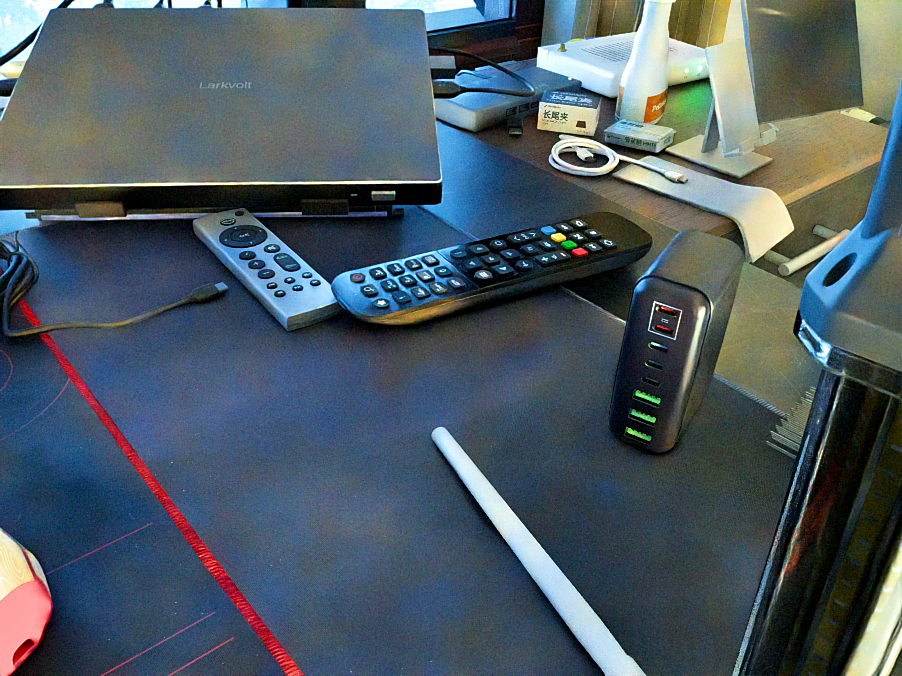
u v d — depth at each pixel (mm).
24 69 597
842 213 876
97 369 414
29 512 327
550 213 593
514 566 320
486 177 643
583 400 409
